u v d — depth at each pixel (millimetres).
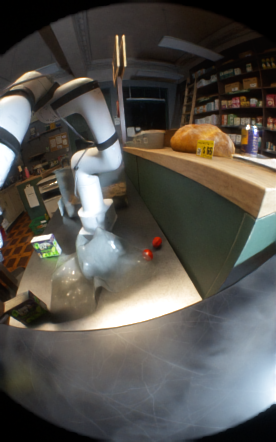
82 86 146
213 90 1886
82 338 79
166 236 439
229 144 275
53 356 58
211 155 220
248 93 1119
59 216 600
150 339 81
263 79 669
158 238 383
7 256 1435
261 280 107
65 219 568
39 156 3076
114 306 247
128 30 780
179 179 272
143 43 1313
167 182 339
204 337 76
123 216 552
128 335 84
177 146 338
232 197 140
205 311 96
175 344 75
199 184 208
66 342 73
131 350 73
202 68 1620
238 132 1905
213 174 163
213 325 83
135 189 813
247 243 131
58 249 373
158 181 405
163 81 2739
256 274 115
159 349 73
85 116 203
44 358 54
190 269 302
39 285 276
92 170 351
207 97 1997
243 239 133
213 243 202
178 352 69
